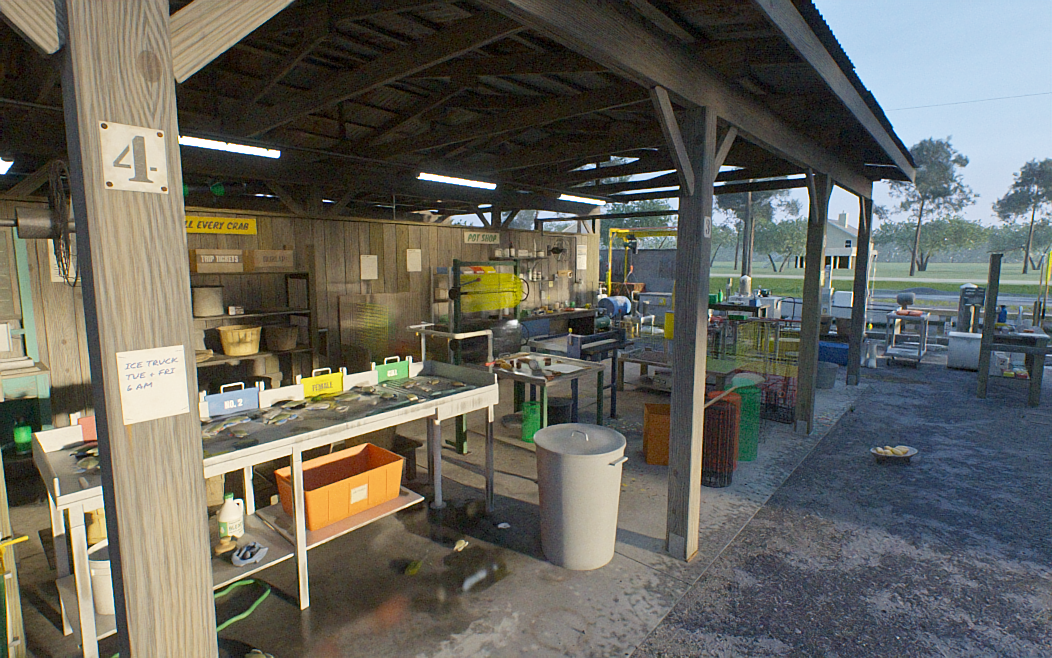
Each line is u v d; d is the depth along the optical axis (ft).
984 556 9.820
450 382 11.446
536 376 13.266
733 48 9.481
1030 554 9.891
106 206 2.834
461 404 10.455
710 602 8.485
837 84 10.173
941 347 33.056
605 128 21.098
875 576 9.192
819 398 20.918
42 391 11.864
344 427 8.515
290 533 8.833
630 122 20.326
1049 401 20.569
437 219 39.932
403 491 10.433
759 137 10.981
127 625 3.097
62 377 13.426
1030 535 10.573
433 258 22.234
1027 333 20.658
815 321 16.037
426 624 7.957
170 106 3.017
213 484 9.755
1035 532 10.689
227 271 14.814
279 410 9.589
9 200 12.528
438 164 21.732
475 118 25.089
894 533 10.635
